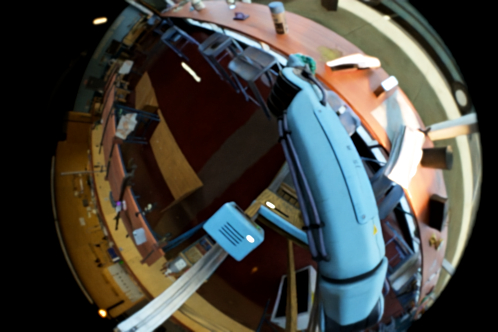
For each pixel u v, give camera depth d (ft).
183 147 6.481
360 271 0.242
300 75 0.538
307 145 0.442
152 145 7.269
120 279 5.017
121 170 3.079
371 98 1.367
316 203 0.402
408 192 1.232
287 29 1.527
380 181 2.204
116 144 3.302
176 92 6.652
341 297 0.235
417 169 1.163
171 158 6.708
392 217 3.937
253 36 1.787
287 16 1.569
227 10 1.905
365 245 0.270
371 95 1.362
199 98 6.163
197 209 6.382
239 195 5.730
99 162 6.939
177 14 2.551
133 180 8.317
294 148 0.505
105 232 5.110
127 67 4.042
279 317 2.682
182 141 6.494
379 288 0.214
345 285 0.249
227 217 0.861
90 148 6.120
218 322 5.629
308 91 0.502
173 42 7.069
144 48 9.021
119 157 3.220
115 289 3.474
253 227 0.883
